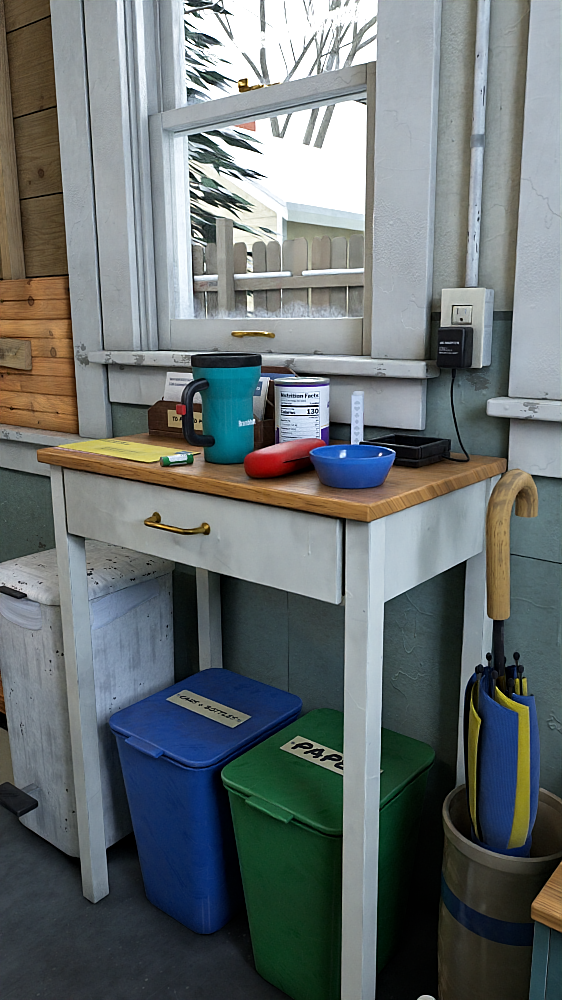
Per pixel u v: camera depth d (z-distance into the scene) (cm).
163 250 162.9
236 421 113.4
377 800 102.7
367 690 96.8
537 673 123.3
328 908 115.5
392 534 97.7
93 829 144.9
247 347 153.4
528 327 112.2
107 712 154.1
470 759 99.6
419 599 134.7
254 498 100.6
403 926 135.4
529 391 113.8
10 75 188.1
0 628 156.8
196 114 150.7
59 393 188.8
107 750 155.7
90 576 149.6
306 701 155.9
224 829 135.1
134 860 159.7
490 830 101.2
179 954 136.0
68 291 179.5
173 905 142.5
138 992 128.4
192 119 151.6
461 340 113.4
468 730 99.4
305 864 115.6
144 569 156.4
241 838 123.9
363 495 94.4
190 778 128.7
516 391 115.0
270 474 102.4
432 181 118.1
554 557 118.1
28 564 156.0
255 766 125.2
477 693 99.3
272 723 138.9
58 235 187.7
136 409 172.0
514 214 112.5
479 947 104.2
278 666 159.0
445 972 110.5
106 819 158.3
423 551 104.7
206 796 129.9
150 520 113.3
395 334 125.9
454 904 106.6
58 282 181.2
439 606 132.4
